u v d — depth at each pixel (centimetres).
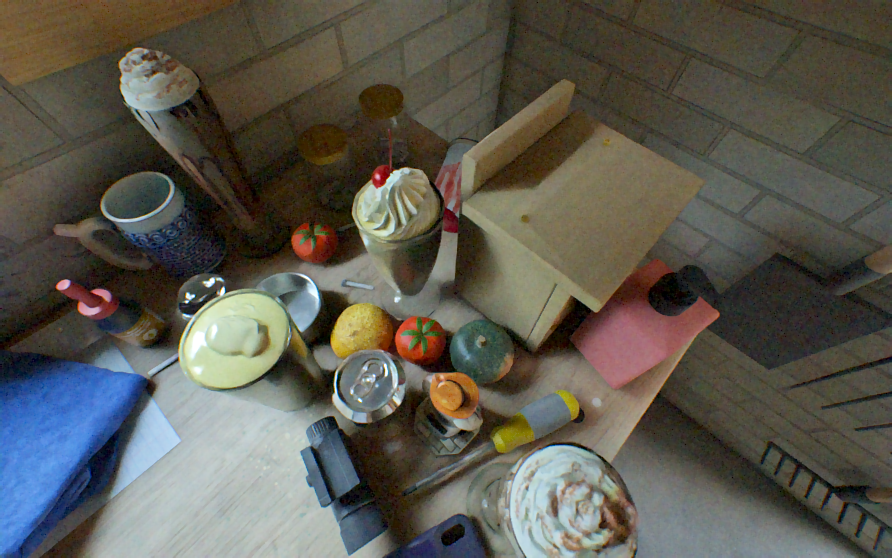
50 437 40.7
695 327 36.9
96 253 46.3
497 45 85.2
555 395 43.7
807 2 52.4
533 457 21.5
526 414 42.3
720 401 113.6
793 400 95.2
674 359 48.4
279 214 58.9
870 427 78.5
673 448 124.5
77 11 35.2
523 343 48.0
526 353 48.6
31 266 46.2
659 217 33.5
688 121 70.9
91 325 49.9
